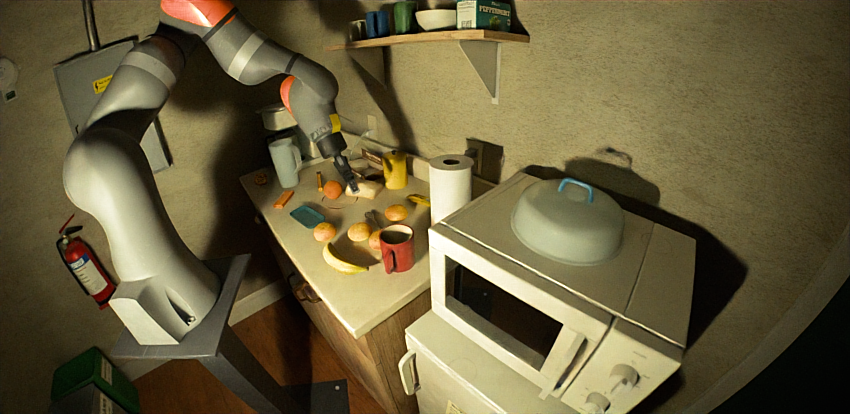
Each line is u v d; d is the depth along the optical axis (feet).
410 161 3.740
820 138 0.802
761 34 0.891
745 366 1.474
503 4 1.887
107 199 0.979
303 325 5.061
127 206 1.092
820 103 0.741
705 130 1.413
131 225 1.141
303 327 5.020
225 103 3.655
